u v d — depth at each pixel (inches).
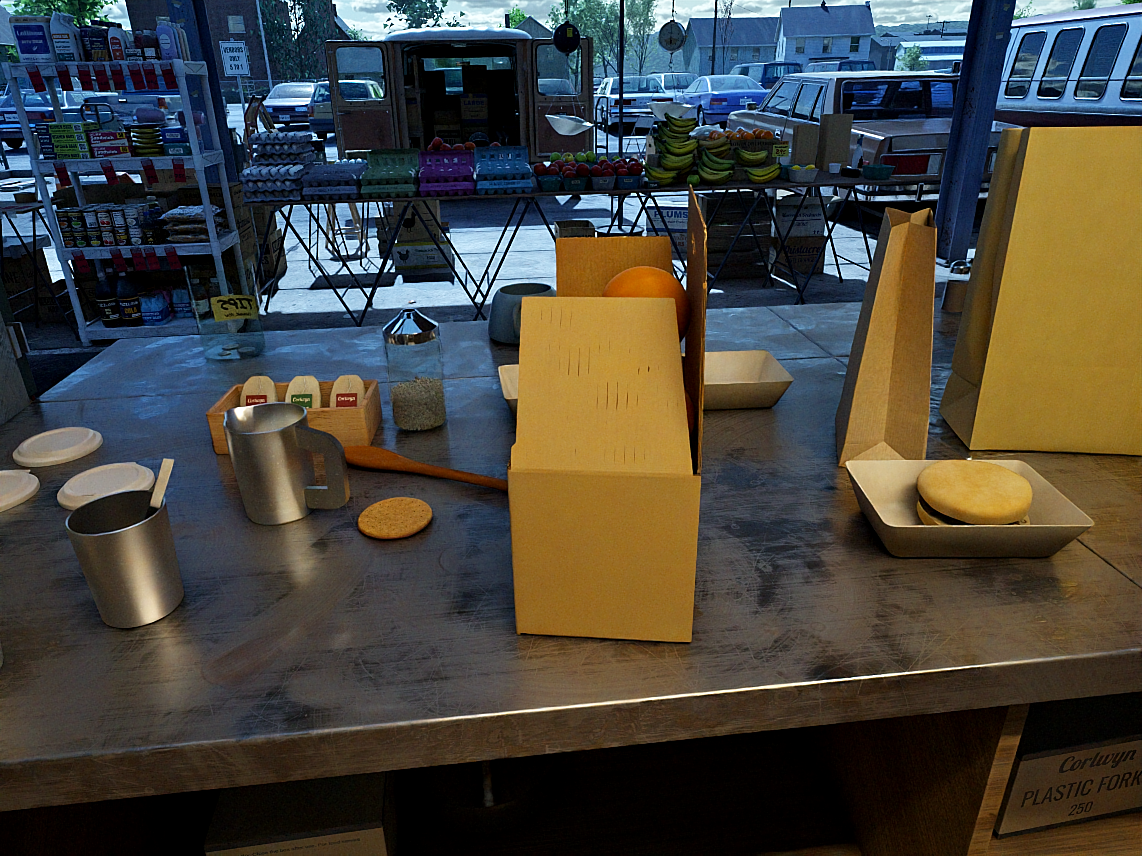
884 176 174.74
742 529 26.75
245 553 25.96
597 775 37.20
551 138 339.83
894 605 22.74
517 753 19.68
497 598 23.41
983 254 31.55
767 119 349.11
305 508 27.99
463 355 44.65
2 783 18.19
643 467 19.26
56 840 23.77
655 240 25.42
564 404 19.24
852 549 25.48
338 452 26.24
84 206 162.98
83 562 21.49
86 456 33.16
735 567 24.67
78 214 157.12
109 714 19.34
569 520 20.07
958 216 216.97
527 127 343.69
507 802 33.62
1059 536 23.91
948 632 21.58
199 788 18.94
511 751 19.63
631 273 22.22
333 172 167.31
